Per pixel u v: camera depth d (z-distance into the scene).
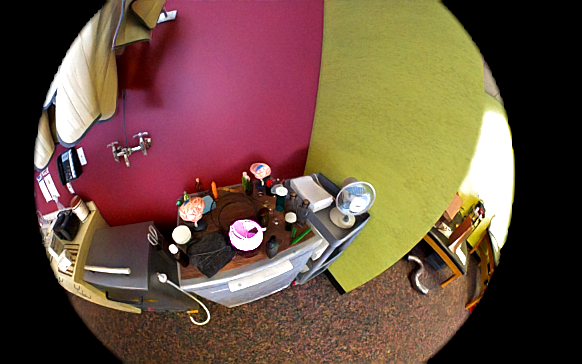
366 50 0.412
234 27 0.412
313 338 0.541
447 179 0.243
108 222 0.507
